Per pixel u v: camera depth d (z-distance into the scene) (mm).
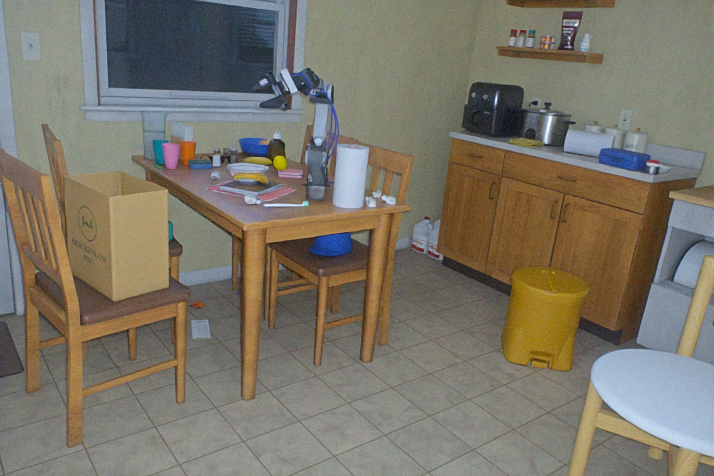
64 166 2154
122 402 2181
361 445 2068
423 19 3702
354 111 3588
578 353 2898
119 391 2245
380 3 3467
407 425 2204
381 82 3648
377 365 2605
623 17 3199
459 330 3020
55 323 1925
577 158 2984
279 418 2173
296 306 3116
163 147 2585
